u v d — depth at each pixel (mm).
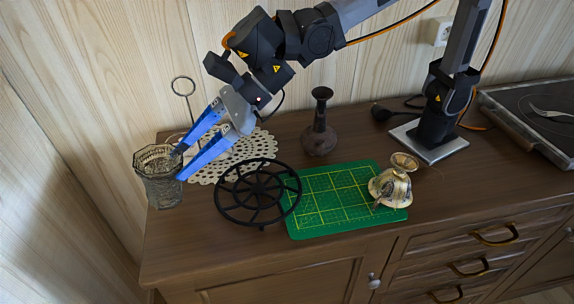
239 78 487
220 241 582
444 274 877
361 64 848
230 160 738
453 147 749
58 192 794
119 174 920
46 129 773
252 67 483
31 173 703
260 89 495
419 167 717
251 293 705
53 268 725
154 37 684
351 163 724
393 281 832
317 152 706
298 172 705
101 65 699
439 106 683
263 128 828
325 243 577
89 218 930
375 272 759
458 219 622
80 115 768
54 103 734
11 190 634
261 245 575
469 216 624
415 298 979
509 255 888
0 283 569
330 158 742
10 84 682
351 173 701
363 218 612
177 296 621
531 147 713
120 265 1091
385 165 723
